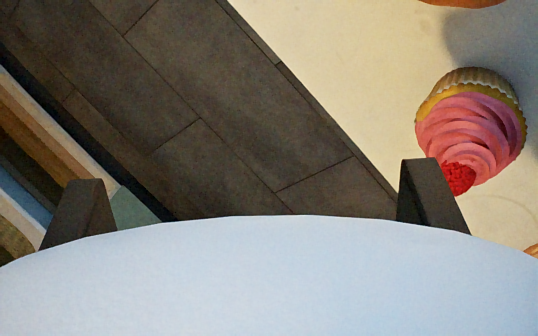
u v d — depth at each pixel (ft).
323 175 4.809
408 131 1.178
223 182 5.356
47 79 5.367
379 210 4.827
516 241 1.255
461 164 0.907
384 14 1.026
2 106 5.321
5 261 5.203
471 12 0.954
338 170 4.707
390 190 4.631
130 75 4.896
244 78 4.446
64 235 0.195
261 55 4.240
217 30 4.237
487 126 0.913
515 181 1.150
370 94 1.155
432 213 0.193
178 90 4.798
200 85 4.667
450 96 0.971
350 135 1.245
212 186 5.456
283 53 1.170
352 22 1.063
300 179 4.944
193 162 5.332
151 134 5.301
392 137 1.205
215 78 4.557
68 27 4.795
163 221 5.890
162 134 5.241
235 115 4.740
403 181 0.223
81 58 4.990
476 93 0.936
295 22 1.110
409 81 1.099
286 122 4.581
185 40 4.414
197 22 4.256
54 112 5.447
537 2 0.889
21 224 4.850
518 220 1.214
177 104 4.912
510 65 0.988
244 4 1.126
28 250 4.968
